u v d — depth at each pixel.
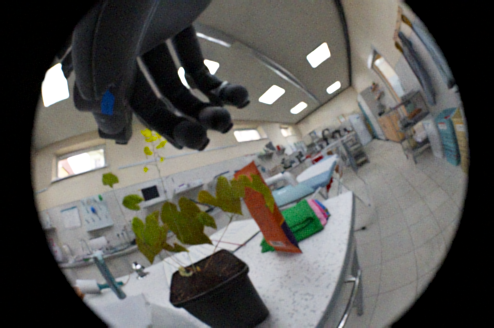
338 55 2.561
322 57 2.494
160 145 0.144
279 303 0.104
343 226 0.204
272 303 0.108
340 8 0.952
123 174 1.531
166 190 1.742
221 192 0.164
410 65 0.513
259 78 2.645
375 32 0.814
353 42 1.807
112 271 0.516
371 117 3.463
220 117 0.073
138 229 0.088
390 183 1.261
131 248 0.832
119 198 1.348
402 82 1.057
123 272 0.613
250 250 0.309
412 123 0.995
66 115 0.541
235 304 0.079
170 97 0.076
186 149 2.537
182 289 0.082
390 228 0.674
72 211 0.591
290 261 0.194
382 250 0.552
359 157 2.888
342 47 2.227
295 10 1.143
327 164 0.898
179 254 0.425
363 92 3.168
